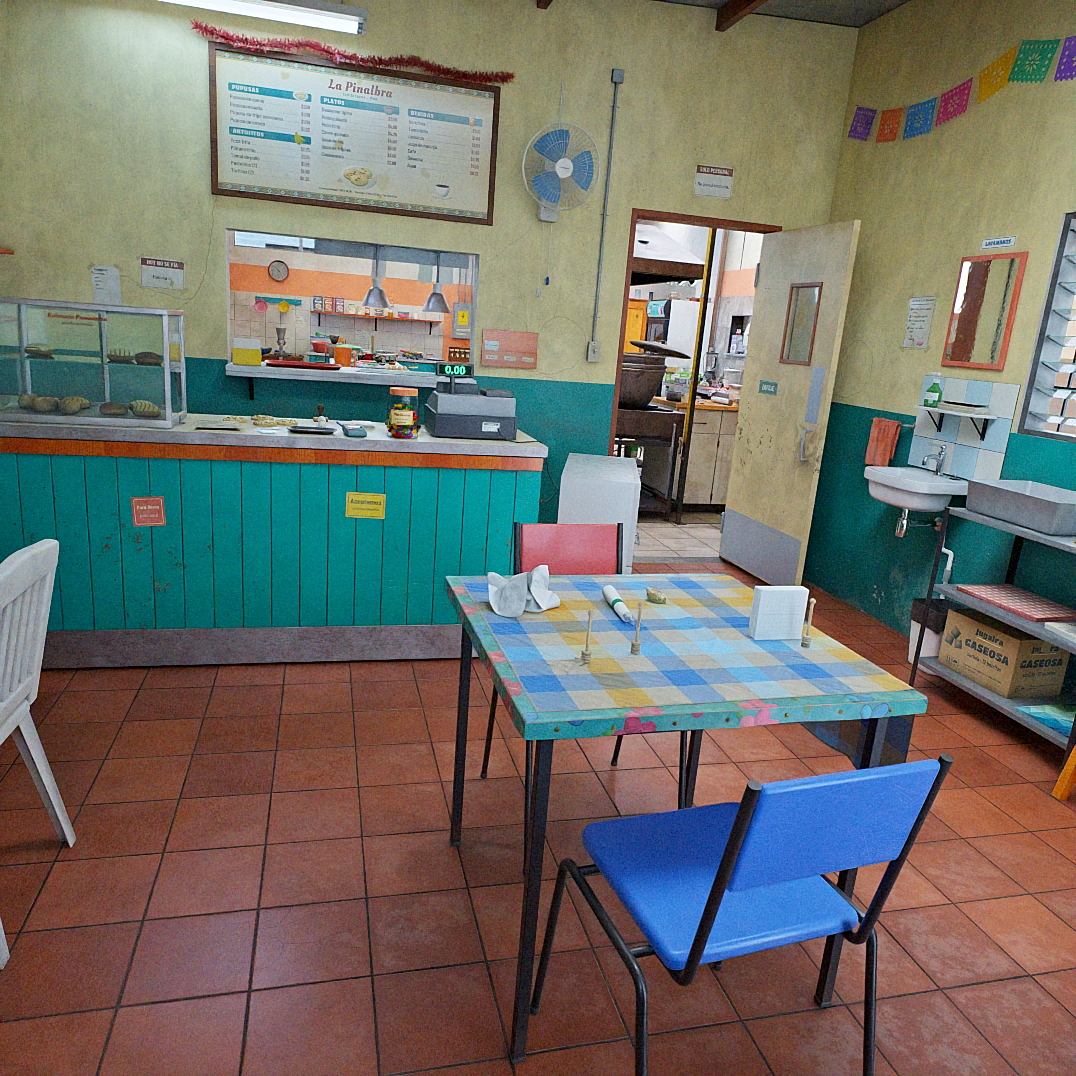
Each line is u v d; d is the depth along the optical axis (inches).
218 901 76.34
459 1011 66.25
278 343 430.93
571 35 167.88
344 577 127.47
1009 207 141.44
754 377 196.07
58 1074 58.19
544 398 186.51
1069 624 116.42
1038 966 76.40
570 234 178.33
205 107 155.37
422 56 162.16
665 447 264.21
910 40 165.87
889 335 171.12
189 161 157.04
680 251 290.53
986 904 84.63
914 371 163.77
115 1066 59.14
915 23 164.51
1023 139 138.75
